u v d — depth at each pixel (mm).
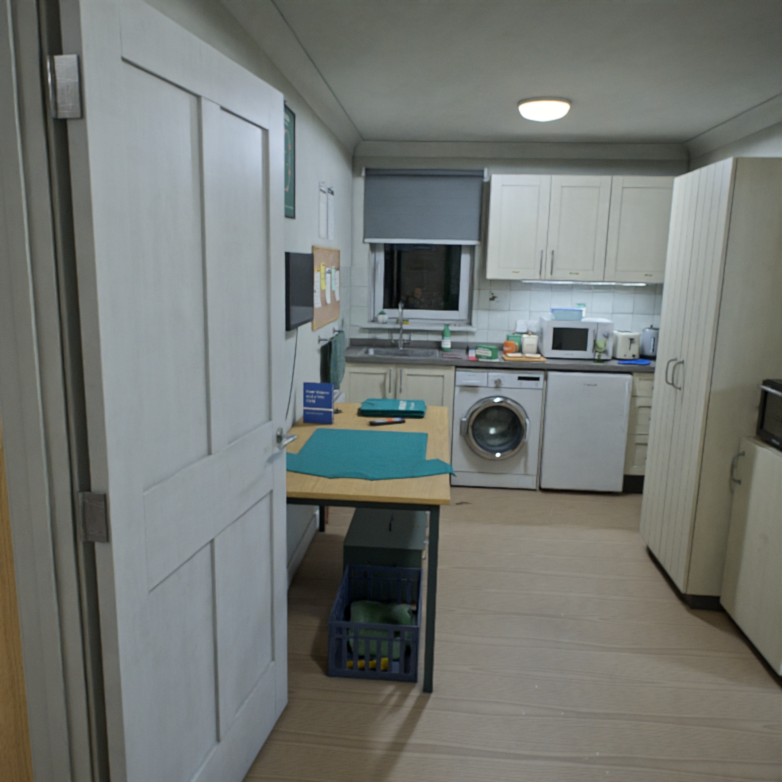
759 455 2694
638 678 2559
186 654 1636
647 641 2814
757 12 2243
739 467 2868
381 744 2177
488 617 2976
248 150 1793
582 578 3369
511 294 4981
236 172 1733
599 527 4035
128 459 1326
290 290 2695
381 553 3034
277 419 2091
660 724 2303
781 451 2628
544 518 4159
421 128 4305
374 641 2717
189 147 1498
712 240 2875
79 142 1155
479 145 4759
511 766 2094
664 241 4526
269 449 2043
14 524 1304
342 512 4180
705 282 2934
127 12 1233
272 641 2197
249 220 1828
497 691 2461
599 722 2306
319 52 2784
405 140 4740
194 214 1538
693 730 2277
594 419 4480
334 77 3158
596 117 3871
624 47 2631
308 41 2648
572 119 3939
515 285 4966
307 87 3178
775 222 2735
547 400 4486
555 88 3261
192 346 1568
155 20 1320
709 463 2945
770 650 2549
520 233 4593
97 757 1402
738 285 2793
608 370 4436
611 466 4532
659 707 2392
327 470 2533
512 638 2813
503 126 4183
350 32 2532
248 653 2015
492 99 3507
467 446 4638
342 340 4138
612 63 2841
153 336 1406
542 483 4595
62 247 1201
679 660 2683
